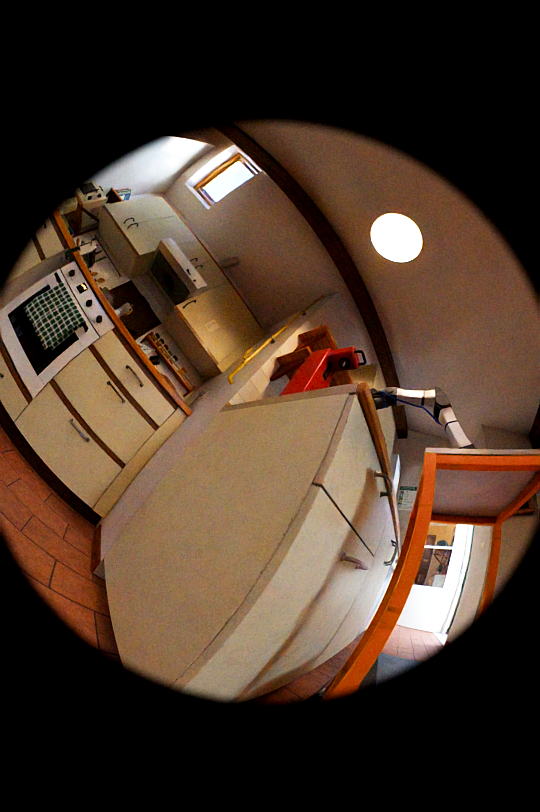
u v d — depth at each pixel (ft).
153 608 0.638
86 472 2.128
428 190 1.543
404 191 2.027
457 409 5.687
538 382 1.949
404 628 3.541
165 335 4.950
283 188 3.661
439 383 5.871
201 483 1.485
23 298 1.107
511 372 2.836
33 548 0.607
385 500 1.879
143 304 4.417
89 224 2.402
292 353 3.247
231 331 5.337
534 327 1.484
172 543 1.069
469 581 2.392
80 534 1.578
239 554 0.790
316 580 0.847
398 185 1.975
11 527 0.493
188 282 4.054
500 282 1.810
